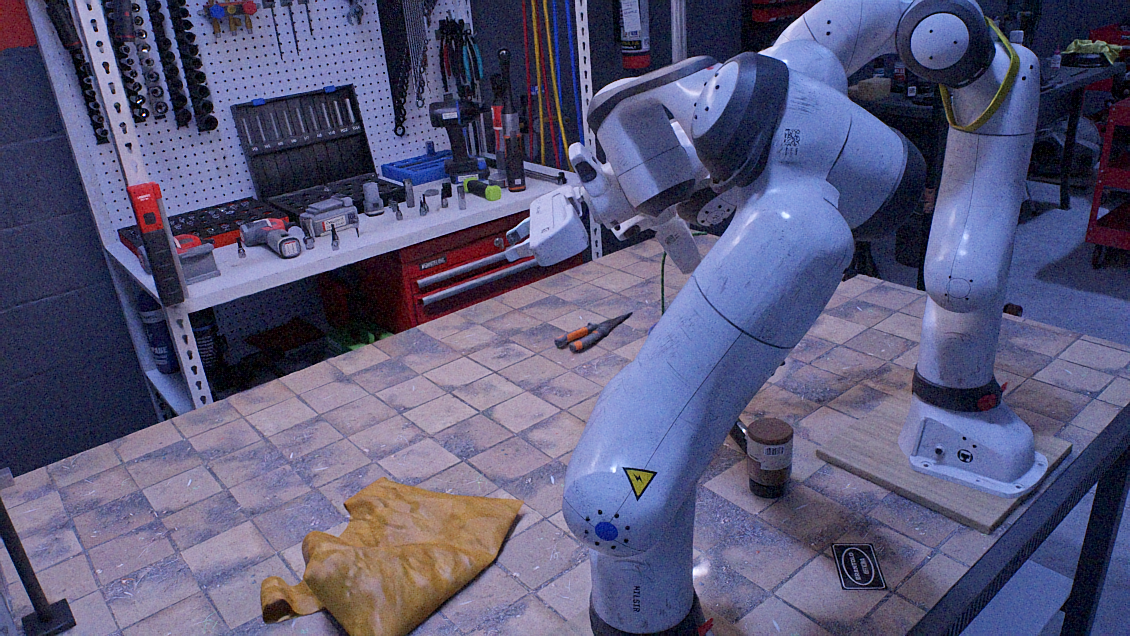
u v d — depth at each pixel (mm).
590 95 2305
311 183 2426
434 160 2606
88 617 1147
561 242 1131
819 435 1435
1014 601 1836
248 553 1253
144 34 2059
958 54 1016
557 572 1169
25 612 1164
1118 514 1715
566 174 2470
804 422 1476
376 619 1058
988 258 1101
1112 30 5897
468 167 2436
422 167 2532
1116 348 1635
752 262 659
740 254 667
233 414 1651
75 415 2298
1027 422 1422
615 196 1162
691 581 865
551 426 1525
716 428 727
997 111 1070
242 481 1432
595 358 1761
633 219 1382
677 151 1072
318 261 1922
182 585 1196
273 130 2345
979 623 1787
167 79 2145
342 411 1631
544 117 3066
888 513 1232
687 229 1406
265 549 1259
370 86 2522
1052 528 1234
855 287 2003
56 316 2197
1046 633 2039
